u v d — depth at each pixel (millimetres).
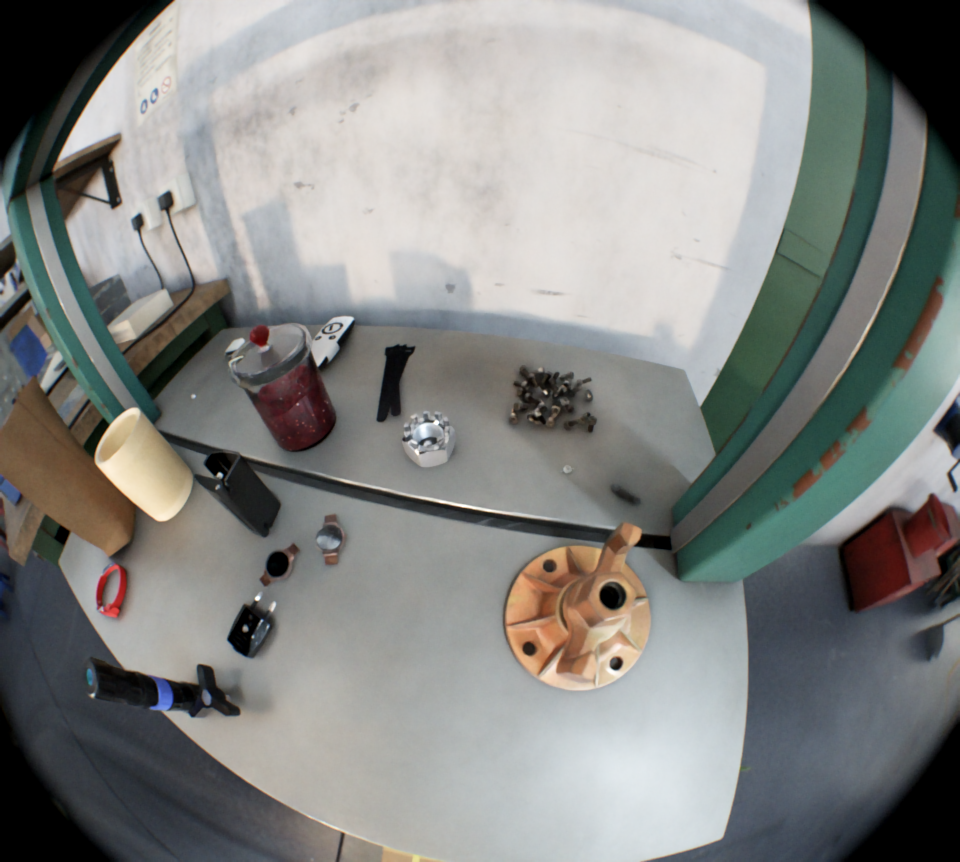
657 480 305
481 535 271
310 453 324
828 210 259
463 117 294
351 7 120
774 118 147
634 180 321
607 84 216
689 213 330
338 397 381
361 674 192
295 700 171
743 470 172
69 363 181
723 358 496
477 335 467
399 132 318
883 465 83
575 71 211
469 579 246
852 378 81
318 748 148
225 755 121
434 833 111
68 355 168
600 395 386
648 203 341
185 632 185
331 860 304
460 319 574
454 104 278
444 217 427
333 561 247
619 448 332
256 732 145
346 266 516
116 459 179
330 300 580
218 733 133
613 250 415
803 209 294
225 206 404
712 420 778
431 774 145
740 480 174
